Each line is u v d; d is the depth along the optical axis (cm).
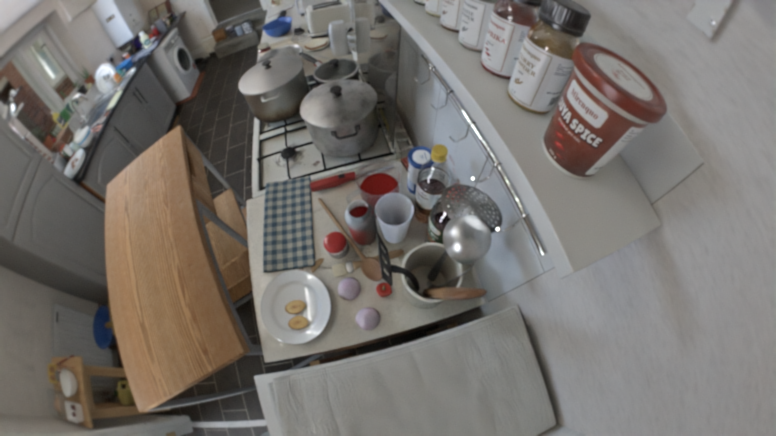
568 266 15.5
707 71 7.9
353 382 42.2
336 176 80.6
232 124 223.9
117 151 134.1
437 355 44.3
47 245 65.0
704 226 12.1
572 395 33.8
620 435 21.5
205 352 54.3
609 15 13.9
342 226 77.1
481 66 24.0
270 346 62.8
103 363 106.7
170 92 229.9
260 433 120.5
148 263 63.9
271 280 70.4
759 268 6.8
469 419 39.0
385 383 42.3
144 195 75.0
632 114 10.5
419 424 39.1
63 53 81.9
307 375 42.7
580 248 15.8
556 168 18.5
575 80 12.9
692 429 10.5
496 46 20.2
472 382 41.9
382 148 93.7
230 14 289.1
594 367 28.4
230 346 55.4
